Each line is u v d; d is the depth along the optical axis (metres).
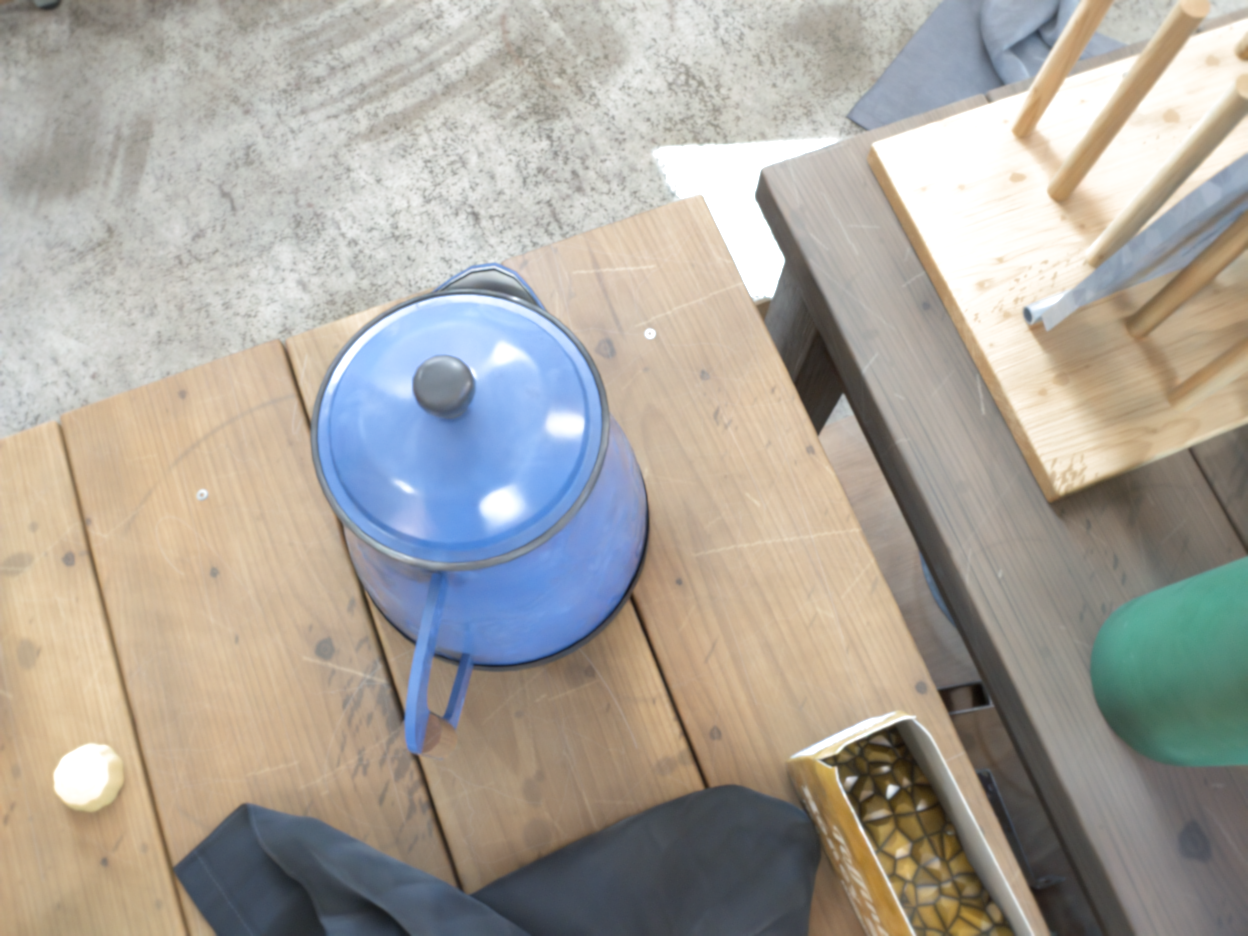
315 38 1.577
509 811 0.539
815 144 1.533
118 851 0.530
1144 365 0.631
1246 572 0.463
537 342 0.417
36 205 1.485
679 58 1.575
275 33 1.579
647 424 0.604
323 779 0.542
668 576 0.577
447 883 0.512
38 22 1.581
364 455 0.398
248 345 1.425
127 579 0.572
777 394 0.610
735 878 0.500
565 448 0.406
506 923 0.503
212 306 1.441
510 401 0.399
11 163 1.506
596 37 1.585
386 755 0.546
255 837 0.509
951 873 0.476
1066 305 0.588
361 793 0.541
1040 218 0.661
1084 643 0.599
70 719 0.549
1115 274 0.535
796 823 0.516
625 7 1.602
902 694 0.560
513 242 1.477
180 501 0.586
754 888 0.497
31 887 0.524
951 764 0.549
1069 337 0.636
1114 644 0.569
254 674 0.558
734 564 0.580
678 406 0.607
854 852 0.456
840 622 0.571
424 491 0.392
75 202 1.488
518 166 1.515
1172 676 0.504
